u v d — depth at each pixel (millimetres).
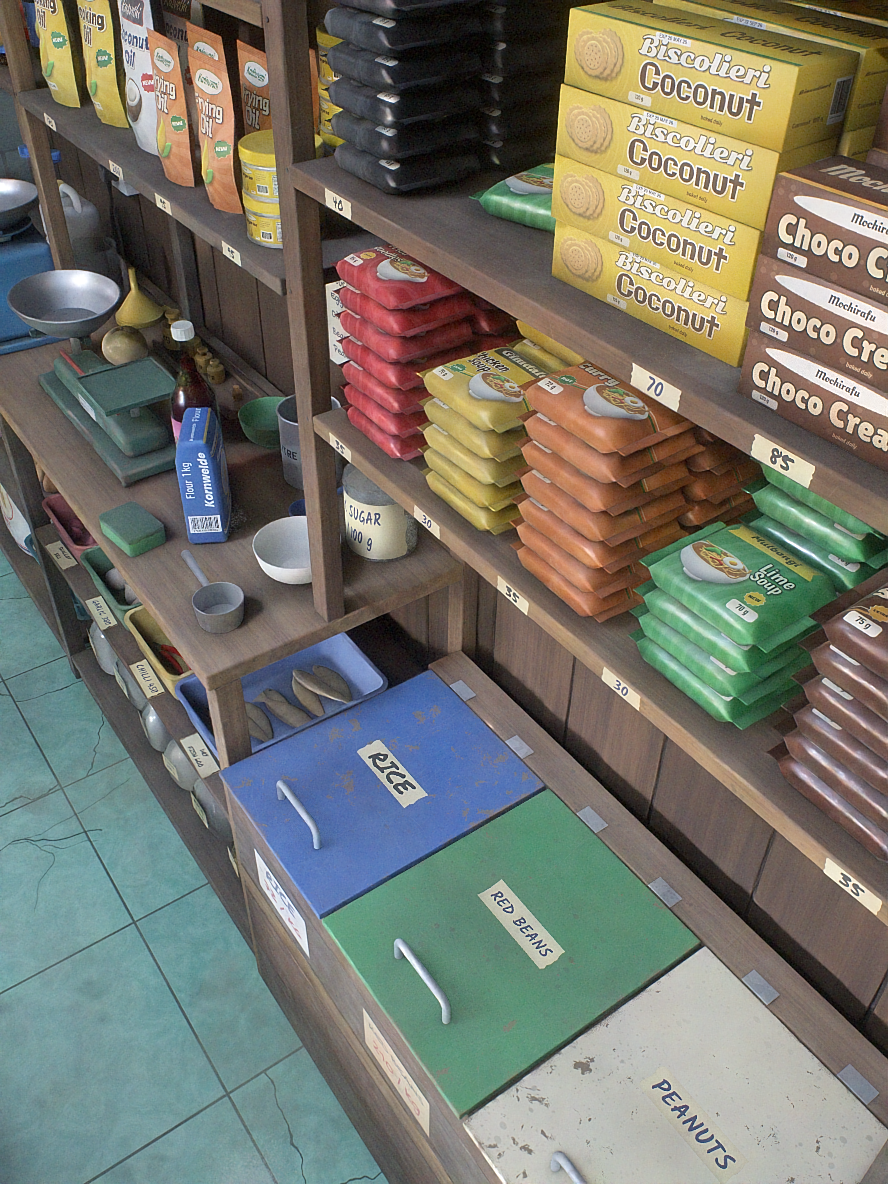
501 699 1626
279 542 1611
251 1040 1859
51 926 2031
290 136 1083
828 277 632
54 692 2514
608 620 1001
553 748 1550
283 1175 1689
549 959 1287
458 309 1132
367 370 1171
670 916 1334
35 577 2716
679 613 879
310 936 1466
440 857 1401
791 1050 1201
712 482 980
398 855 1403
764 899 1348
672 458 914
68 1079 1804
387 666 1940
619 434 870
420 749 1546
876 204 595
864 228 602
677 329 790
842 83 664
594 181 797
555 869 1387
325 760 1529
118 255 2518
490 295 885
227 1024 1882
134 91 1507
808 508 889
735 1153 1115
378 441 1217
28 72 1791
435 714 1601
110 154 1547
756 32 699
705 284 753
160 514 1708
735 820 1342
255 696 1873
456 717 1596
